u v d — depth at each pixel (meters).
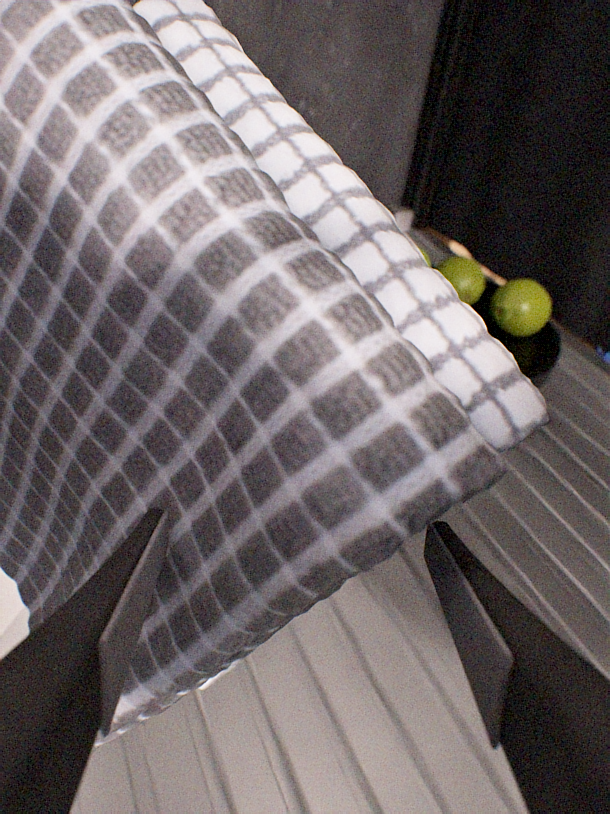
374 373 0.105
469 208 0.877
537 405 0.129
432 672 0.371
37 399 0.155
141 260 0.119
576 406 0.620
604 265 0.681
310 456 0.107
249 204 0.117
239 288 0.112
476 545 0.451
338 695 0.351
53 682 0.077
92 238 0.126
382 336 0.110
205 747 0.333
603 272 0.684
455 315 0.133
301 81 0.784
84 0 0.128
